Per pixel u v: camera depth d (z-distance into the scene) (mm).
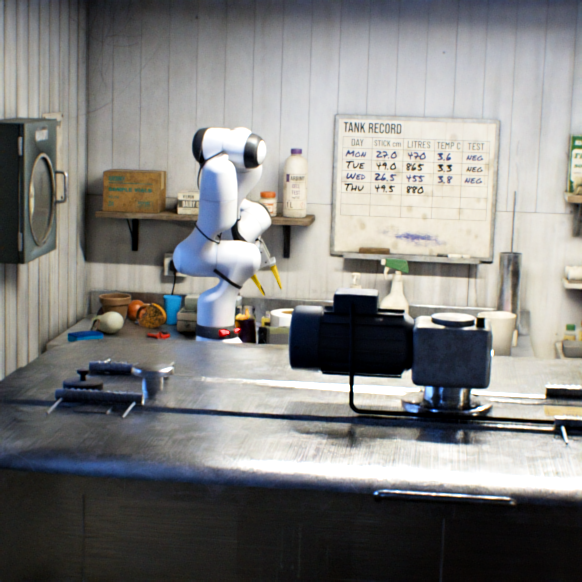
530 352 4812
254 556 2453
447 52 5007
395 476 2455
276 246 5185
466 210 5070
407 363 2911
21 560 2514
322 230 5156
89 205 5242
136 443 2607
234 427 2740
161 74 5136
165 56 5125
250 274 4208
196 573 2470
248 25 5073
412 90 5042
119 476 2450
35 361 3295
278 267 5196
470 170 5047
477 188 5054
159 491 2442
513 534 2394
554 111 4996
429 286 5143
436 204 5079
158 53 5126
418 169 5068
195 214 5034
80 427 2707
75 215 5105
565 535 2383
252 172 4306
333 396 3013
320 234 5159
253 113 5120
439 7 4987
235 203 4147
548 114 5000
